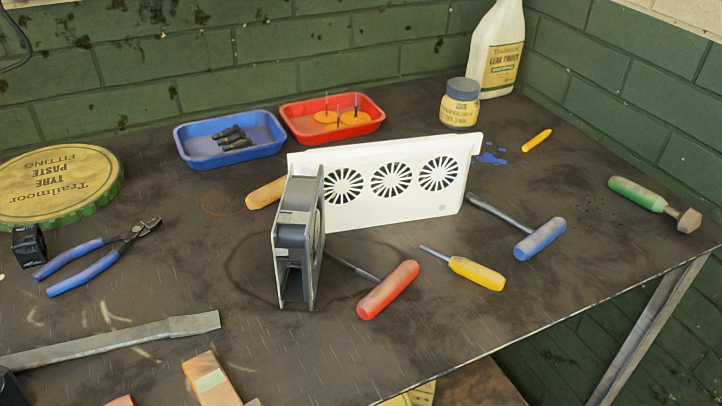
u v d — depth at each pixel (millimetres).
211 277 598
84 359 502
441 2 997
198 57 847
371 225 679
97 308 554
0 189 688
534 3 971
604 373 1051
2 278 582
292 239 504
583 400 1134
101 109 824
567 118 972
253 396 480
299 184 543
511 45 933
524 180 780
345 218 658
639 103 820
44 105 779
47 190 691
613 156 847
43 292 568
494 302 584
